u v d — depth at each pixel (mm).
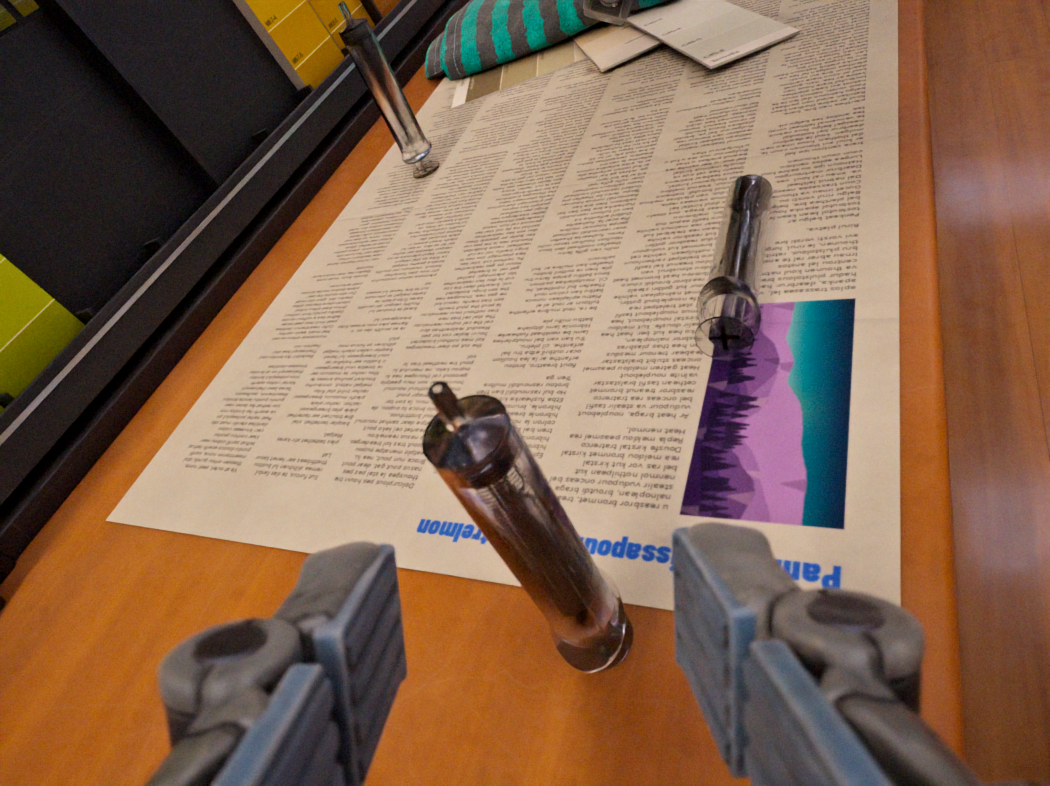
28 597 280
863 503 178
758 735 70
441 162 416
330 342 325
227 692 70
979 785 59
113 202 365
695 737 156
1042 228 1227
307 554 239
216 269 401
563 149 370
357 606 88
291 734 65
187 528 271
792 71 337
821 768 56
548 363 259
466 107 461
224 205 397
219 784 57
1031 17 1669
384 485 247
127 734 216
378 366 298
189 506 280
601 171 340
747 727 73
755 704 72
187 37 408
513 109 430
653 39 412
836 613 75
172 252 370
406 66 541
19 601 281
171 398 346
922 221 238
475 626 196
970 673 821
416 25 555
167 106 394
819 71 328
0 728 237
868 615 73
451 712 181
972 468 985
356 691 83
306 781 66
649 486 205
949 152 1452
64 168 346
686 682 165
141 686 227
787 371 215
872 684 66
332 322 337
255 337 355
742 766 82
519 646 187
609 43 434
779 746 66
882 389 198
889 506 175
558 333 268
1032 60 1557
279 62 460
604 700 169
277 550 246
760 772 71
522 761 167
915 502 174
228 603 237
